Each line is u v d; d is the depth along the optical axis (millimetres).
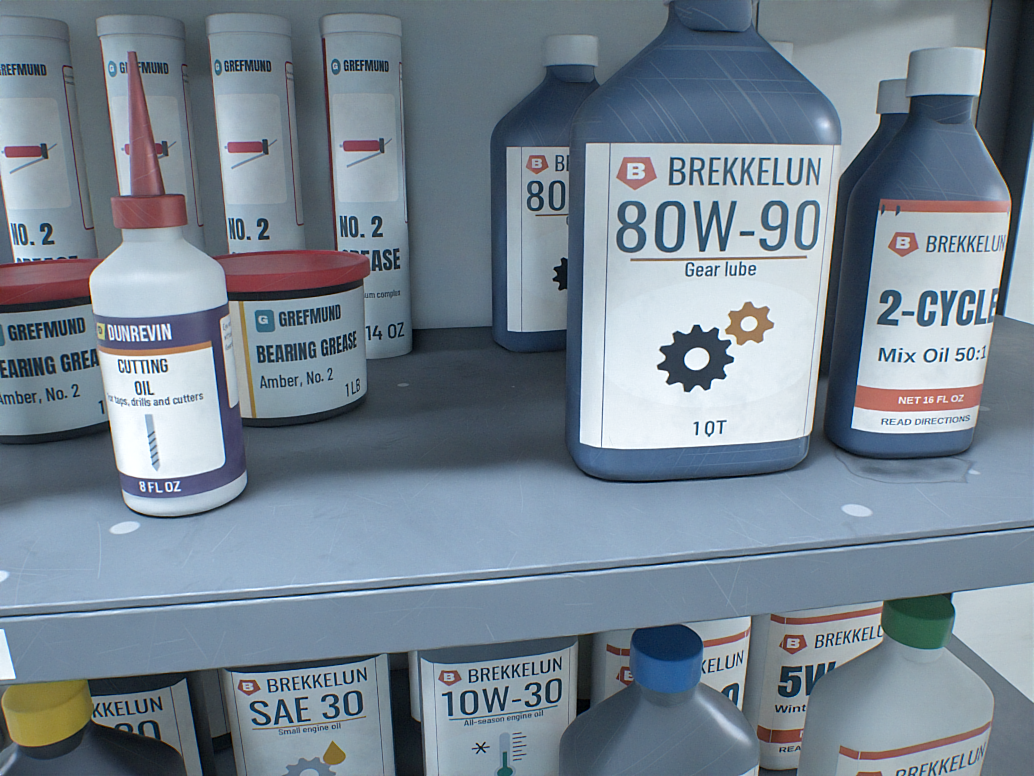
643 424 346
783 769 630
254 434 420
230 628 273
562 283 573
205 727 554
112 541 303
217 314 315
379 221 547
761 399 350
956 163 346
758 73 317
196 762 536
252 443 407
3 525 315
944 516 322
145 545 300
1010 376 525
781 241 330
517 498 342
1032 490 346
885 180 352
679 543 302
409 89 618
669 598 299
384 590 279
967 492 345
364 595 278
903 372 366
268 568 284
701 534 309
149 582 274
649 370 339
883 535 308
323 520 321
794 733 618
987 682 734
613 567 293
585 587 292
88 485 355
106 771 393
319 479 362
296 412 430
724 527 315
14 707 374
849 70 671
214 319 313
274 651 278
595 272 330
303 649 280
